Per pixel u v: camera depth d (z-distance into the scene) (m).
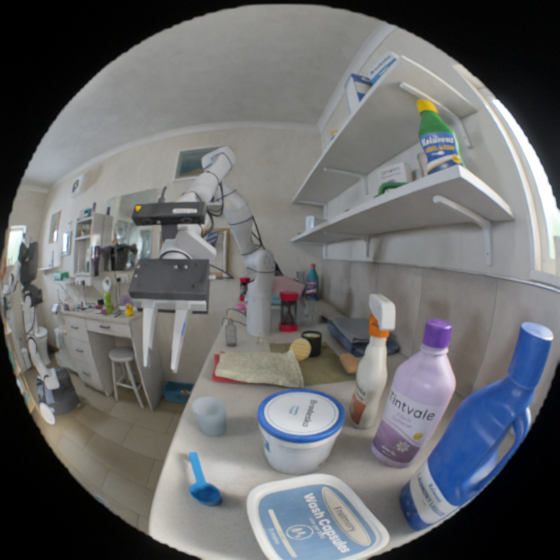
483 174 0.272
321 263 1.746
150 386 1.411
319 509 0.107
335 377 0.553
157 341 1.687
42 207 1.141
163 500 0.123
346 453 0.275
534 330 0.061
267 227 1.678
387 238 0.807
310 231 1.044
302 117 1.423
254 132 1.551
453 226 0.438
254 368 0.533
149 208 0.279
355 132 0.551
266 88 1.009
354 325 0.838
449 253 0.467
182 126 1.387
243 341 0.808
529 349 0.057
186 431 0.308
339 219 0.653
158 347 1.694
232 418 0.373
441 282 0.497
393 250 0.768
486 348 0.303
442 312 0.488
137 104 0.802
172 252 0.369
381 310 0.317
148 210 0.278
